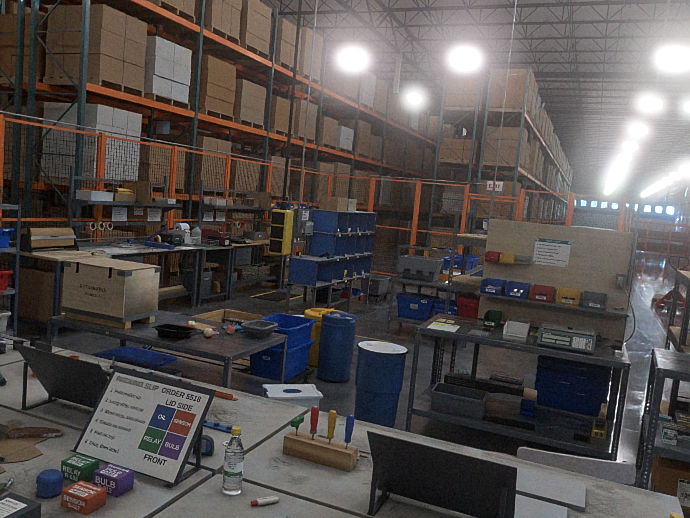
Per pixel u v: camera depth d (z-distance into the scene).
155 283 5.179
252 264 11.386
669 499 2.202
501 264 5.161
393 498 2.018
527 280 5.087
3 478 1.913
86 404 2.528
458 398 4.658
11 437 2.192
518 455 2.867
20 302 6.886
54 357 2.355
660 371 3.353
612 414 4.884
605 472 2.767
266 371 5.501
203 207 9.958
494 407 4.945
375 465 1.879
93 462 1.952
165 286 9.133
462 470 1.786
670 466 3.476
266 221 12.254
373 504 1.890
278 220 1.460
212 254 10.012
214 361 5.871
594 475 2.765
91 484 1.828
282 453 2.285
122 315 4.846
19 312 6.902
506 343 4.434
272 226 1.467
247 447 2.310
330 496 1.992
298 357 5.665
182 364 5.491
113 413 2.150
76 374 2.378
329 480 2.104
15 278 6.290
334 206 9.072
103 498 1.803
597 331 4.900
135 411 2.130
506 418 4.707
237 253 9.873
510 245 5.123
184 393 2.116
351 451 2.193
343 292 9.926
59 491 1.843
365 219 10.103
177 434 2.039
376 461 1.877
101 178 7.901
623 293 4.808
